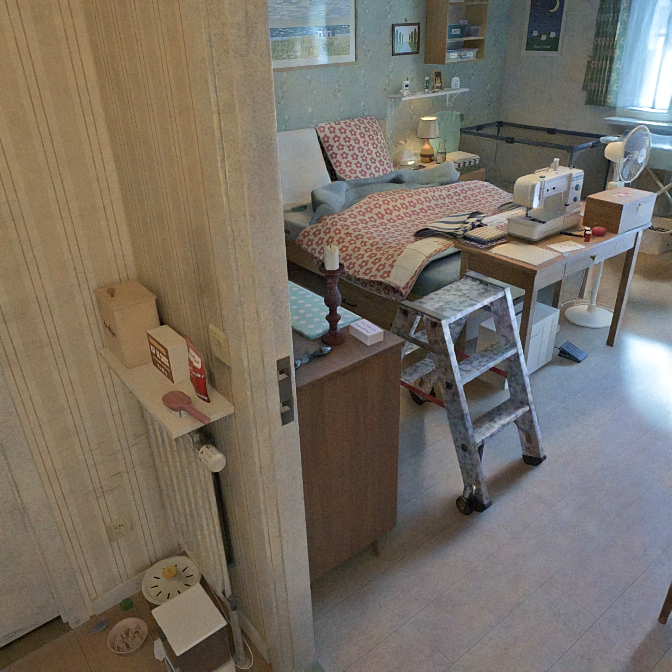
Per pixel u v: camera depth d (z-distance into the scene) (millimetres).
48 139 1376
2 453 1611
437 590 2023
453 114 5439
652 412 2871
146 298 1482
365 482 1867
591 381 3122
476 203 4008
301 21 4229
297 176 4272
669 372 3178
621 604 1956
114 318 1454
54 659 1842
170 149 1192
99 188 1487
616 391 3035
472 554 2153
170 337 1459
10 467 1611
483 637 1867
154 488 1941
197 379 1358
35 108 1337
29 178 1382
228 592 1676
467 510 2294
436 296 2320
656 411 2877
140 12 1102
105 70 1334
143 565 2034
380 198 3812
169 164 1220
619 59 4750
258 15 966
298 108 4483
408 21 4819
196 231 1220
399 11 4729
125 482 1862
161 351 1449
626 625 1890
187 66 1025
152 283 1553
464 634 1878
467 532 2244
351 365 1614
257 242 1112
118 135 1401
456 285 2407
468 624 1908
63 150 1405
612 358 3320
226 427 1457
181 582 1956
